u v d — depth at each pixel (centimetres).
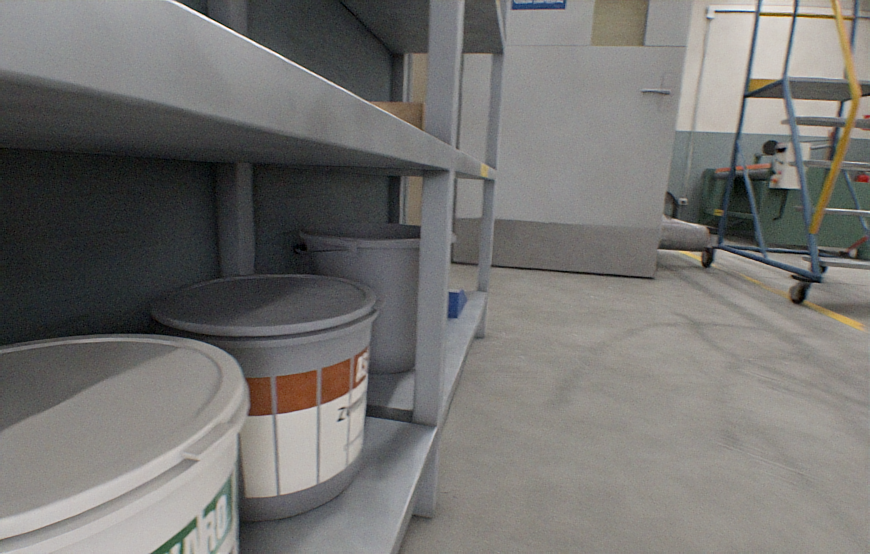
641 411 104.4
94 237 46.0
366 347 49.2
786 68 244.4
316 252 73.7
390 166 51.7
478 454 85.0
